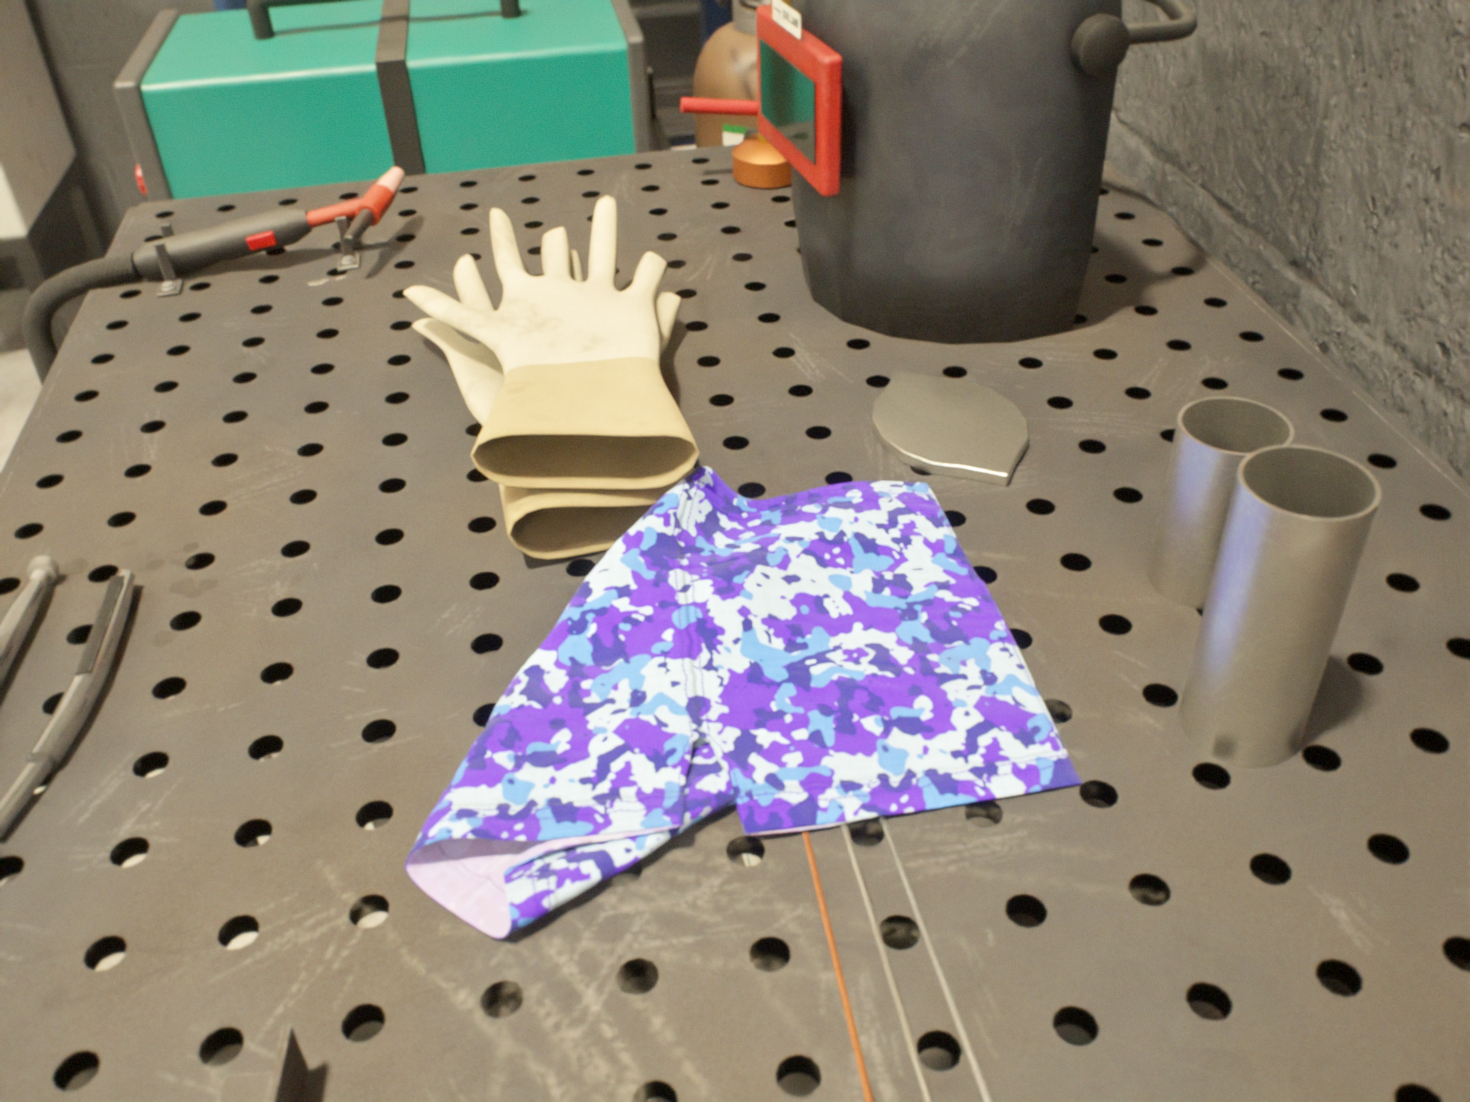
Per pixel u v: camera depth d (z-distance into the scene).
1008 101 0.749
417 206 1.071
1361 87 0.820
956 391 0.791
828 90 0.759
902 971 0.480
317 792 0.561
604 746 0.558
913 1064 0.450
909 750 0.561
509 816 0.528
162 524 0.724
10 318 2.955
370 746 0.582
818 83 0.764
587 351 0.764
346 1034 0.477
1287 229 0.921
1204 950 0.482
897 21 0.739
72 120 2.874
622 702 0.577
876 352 0.849
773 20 0.817
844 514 0.686
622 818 0.524
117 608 0.645
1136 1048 0.452
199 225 1.057
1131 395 0.807
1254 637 0.513
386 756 0.576
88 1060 0.470
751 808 0.532
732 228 1.018
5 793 0.567
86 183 2.959
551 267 0.855
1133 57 1.115
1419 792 0.538
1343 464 0.505
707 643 0.602
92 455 0.784
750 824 0.527
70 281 0.961
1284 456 0.514
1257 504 0.485
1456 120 0.741
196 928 0.506
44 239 3.017
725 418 0.791
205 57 1.327
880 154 0.787
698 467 0.749
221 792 0.563
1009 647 0.614
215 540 0.710
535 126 1.351
